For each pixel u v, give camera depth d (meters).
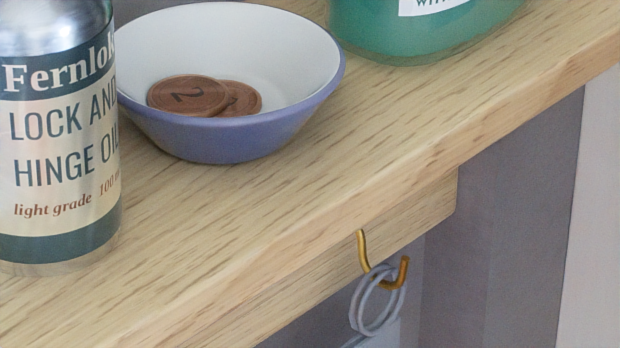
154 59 0.548
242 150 0.516
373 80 0.569
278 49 0.552
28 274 0.477
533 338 0.816
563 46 0.591
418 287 0.789
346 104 0.557
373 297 0.762
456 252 0.767
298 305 0.688
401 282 0.673
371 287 0.675
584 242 0.797
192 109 0.529
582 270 0.804
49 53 0.442
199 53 0.555
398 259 0.766
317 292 0.694
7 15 0.438
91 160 0.466
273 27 0.554
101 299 0.470
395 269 0.683
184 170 0.523
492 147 0.727
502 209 0.746
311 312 0.729
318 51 0.541
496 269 0.762
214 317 0.486
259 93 0.541
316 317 0.734
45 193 0.463
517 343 0.805
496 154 0.727
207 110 0.528
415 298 0.790
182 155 0.522
